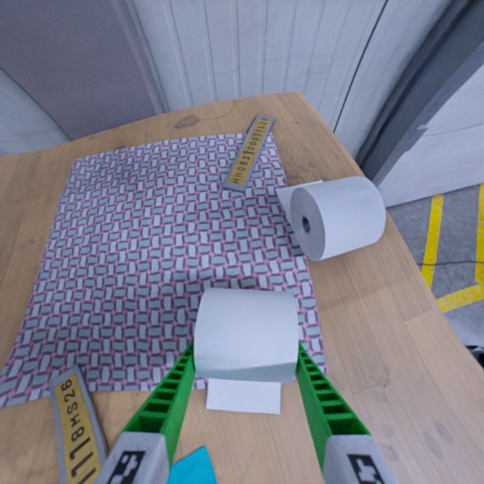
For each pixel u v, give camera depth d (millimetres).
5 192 296
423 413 168
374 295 217
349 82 534
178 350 198
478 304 996
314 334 202
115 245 248
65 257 242
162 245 246
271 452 159
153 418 87
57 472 159
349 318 208
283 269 231
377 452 72
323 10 380
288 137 321
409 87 552
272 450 160
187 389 119
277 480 152
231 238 248
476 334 936
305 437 163
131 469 67
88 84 316
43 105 324
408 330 199
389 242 242
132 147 323
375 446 74
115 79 321
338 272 229
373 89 570
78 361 191
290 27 391
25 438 168
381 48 469
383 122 660
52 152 334
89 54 285
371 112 650
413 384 177
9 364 191
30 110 399
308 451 159
